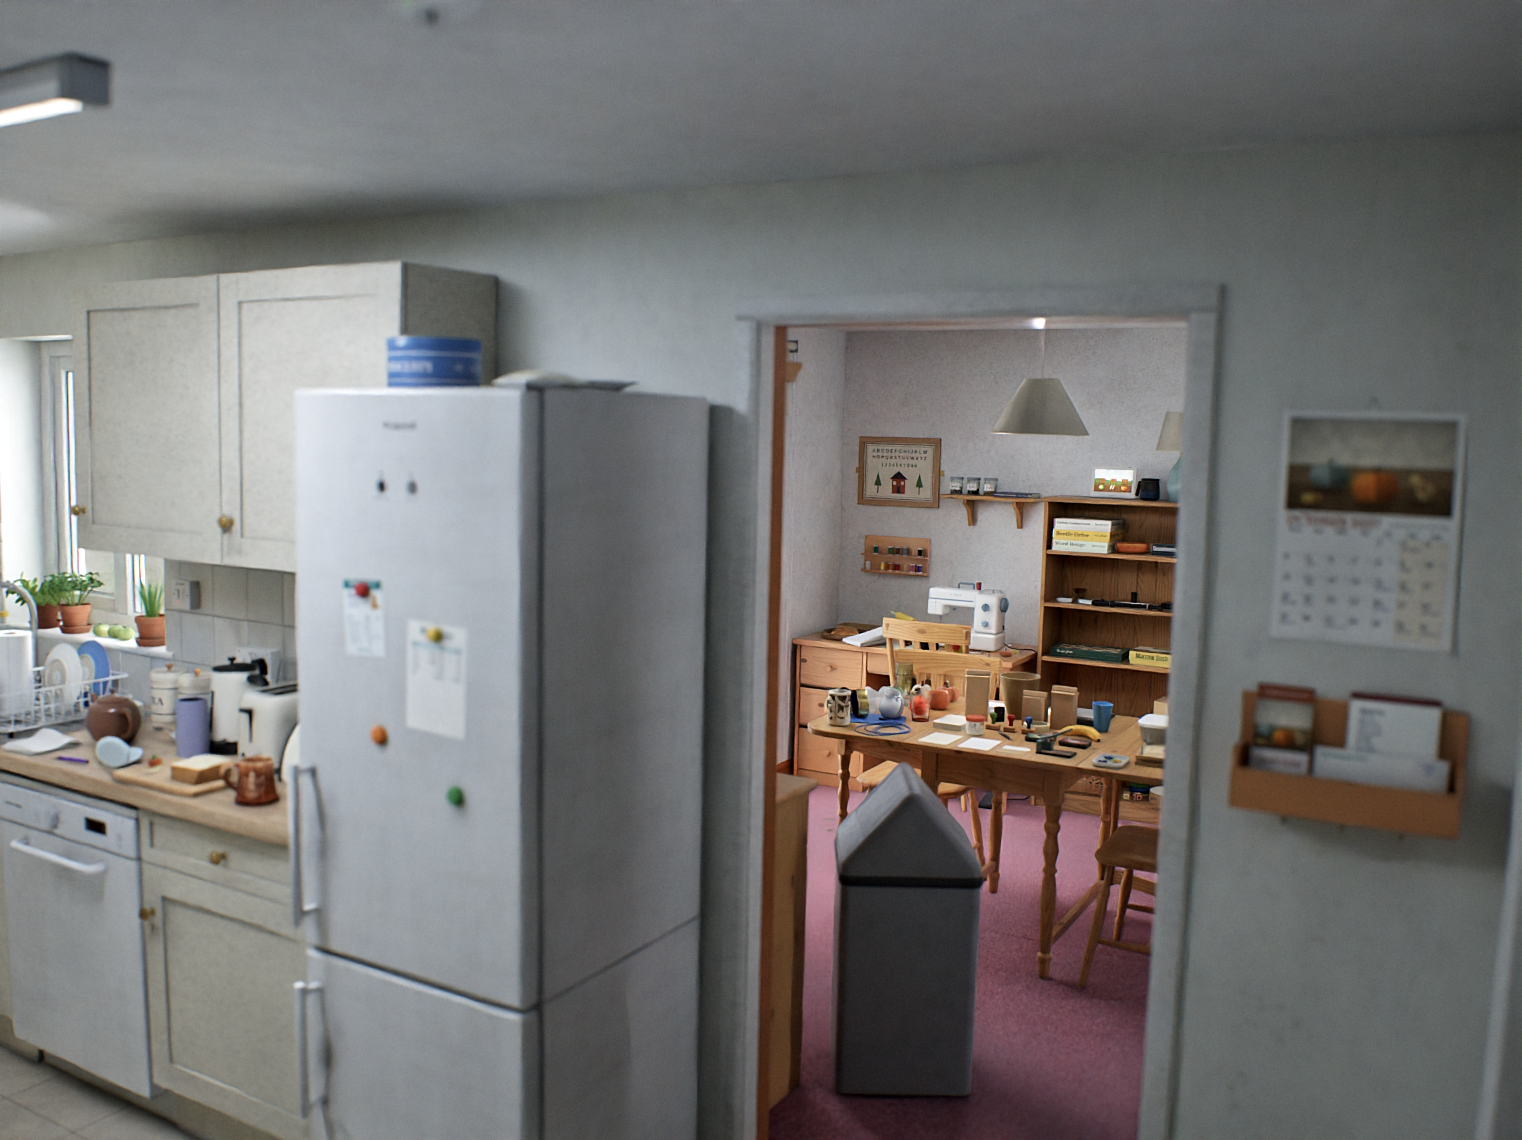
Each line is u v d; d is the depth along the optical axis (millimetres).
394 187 2942
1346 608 2303
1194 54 1774
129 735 3432
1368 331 2252
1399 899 2300
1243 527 2384
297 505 2644
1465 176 2156
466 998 2536
